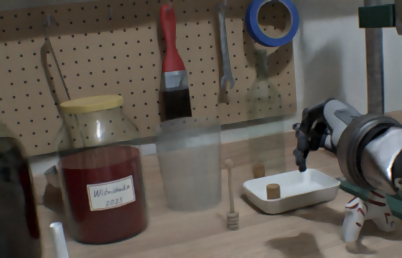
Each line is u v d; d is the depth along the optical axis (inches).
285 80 38.78
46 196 33.73
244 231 26.31
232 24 36.28
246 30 36.76
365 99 42.71
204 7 35.26
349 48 41.07
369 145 13.61
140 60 34.39
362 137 14.10
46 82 32.40
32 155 33.03
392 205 26.50
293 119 40.46
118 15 33.22
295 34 35.94
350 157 14.15
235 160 38.41
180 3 34.58
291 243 24.25
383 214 23.80
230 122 37.80
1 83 31.35
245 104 37.95
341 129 15.64
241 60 37.11
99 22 32.86
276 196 28.49
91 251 25.44
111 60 33.67
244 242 24.94
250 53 37.25
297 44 39.22
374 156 13.26
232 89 37.32
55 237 17.57
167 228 27.72
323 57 40.32
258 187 31.71
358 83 42.10
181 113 34.65
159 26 34.38
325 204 28.97
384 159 13.02
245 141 38.39
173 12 33.05
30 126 32.59
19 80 31.74
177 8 34.57
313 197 28.59
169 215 29.71
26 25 31.19
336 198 29.75
